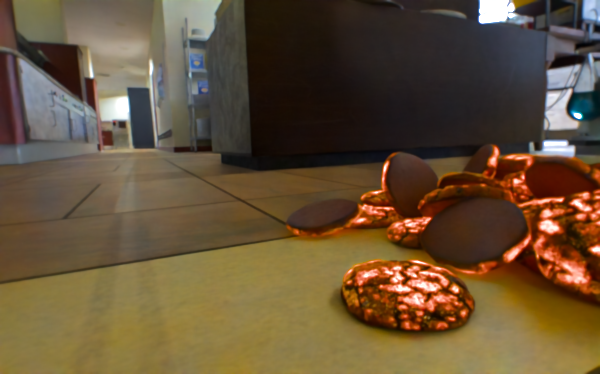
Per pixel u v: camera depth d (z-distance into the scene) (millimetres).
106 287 292
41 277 325
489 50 1835
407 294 223
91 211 644
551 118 4213
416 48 1630
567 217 254
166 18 5027
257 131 1344
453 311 211
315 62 1418
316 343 201
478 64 1811
